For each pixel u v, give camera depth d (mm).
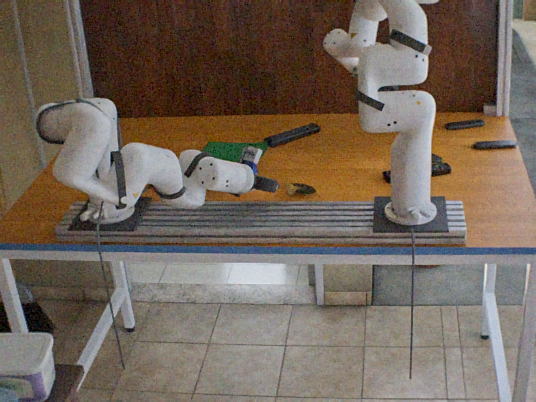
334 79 2688
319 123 2677
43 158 3119
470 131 2530
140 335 3228
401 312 3233
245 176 1981
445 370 2891
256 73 2718
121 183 1721
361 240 1963
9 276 2185
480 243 1926
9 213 2261
